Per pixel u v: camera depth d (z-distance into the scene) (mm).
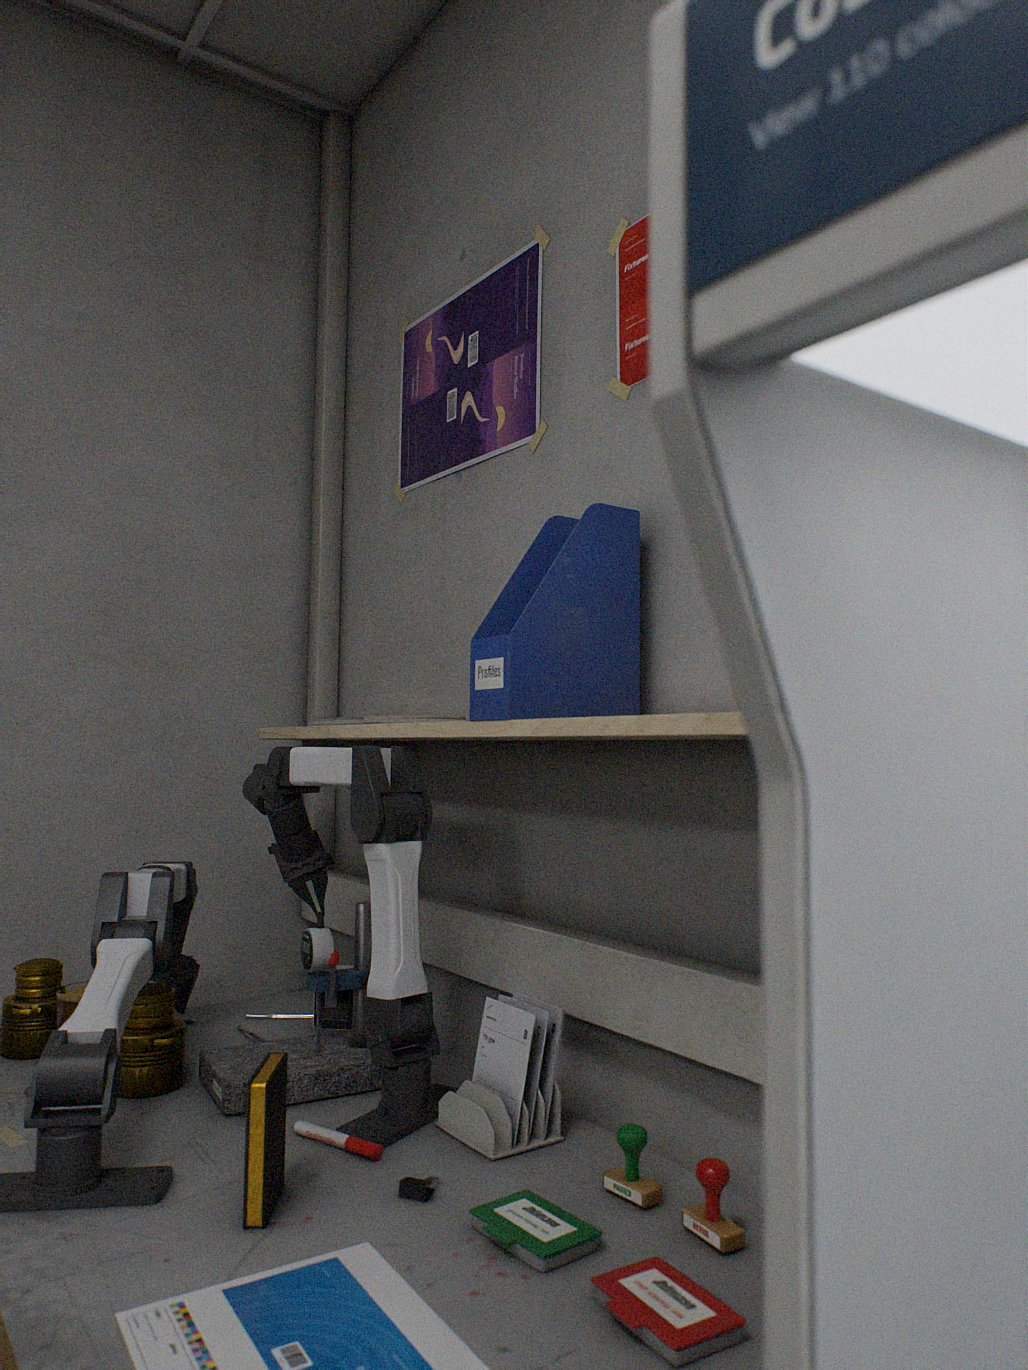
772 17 322
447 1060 1469
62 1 1807
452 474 1692
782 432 375
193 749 1888
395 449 1870
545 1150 1142
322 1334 778
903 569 418
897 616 413
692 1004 1103
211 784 1904
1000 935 447
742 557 360
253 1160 951
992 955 442
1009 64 254
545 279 1497
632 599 1229
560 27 1499
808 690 376
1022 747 467
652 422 1282
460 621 1645
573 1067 1344
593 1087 1308
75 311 1806
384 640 1866
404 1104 1208
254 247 2018
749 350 336
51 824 1734
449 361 1716
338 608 2029
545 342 1488
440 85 1800
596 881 1326
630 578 1229
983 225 259
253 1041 1554
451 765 1645
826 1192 366
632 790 1277
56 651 1755
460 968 1498
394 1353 755
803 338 326
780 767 376
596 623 1192
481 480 1615
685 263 353
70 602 1773
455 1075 1402
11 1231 939
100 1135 1025
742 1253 912
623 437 1328
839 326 344
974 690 445
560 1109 1172
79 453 1796
